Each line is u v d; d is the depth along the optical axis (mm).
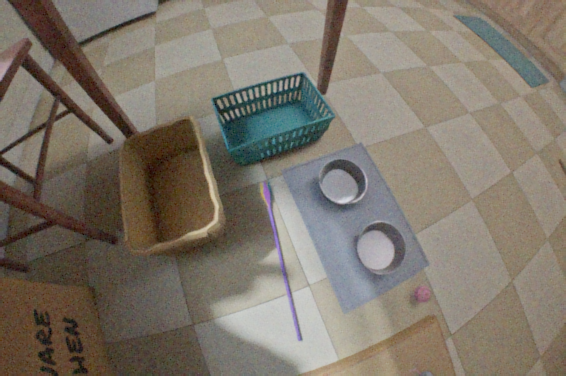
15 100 695
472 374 399
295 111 757
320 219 600
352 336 474
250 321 492
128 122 584
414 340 425
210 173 513
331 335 477
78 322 390
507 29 1235
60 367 279
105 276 520
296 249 569
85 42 1074
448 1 1395
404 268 540
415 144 711
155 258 551
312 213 607
